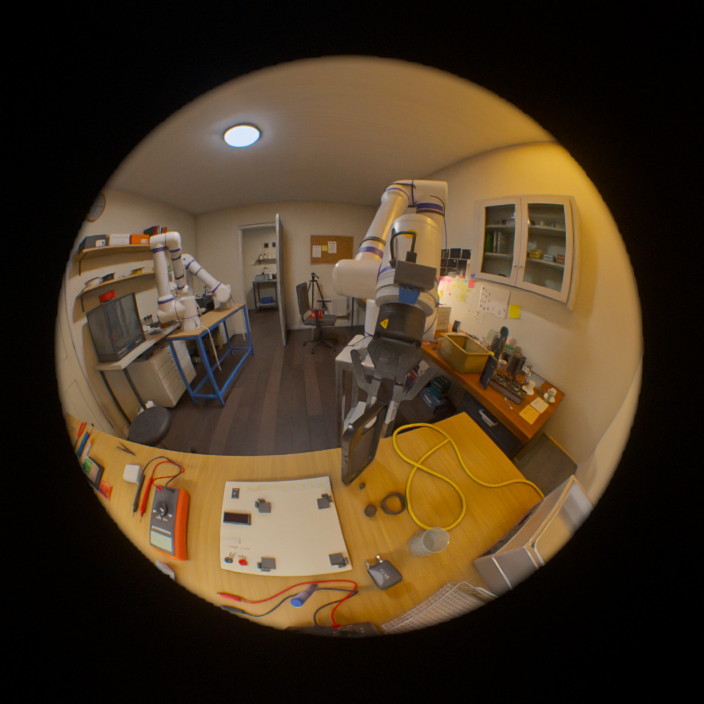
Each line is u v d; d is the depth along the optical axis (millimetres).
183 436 1032
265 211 2363
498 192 741
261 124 534
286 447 1168
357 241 3002
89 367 413
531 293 673
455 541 146
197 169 802
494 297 1082
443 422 405
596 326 345
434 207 535
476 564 86
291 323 3382
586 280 363
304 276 3064
